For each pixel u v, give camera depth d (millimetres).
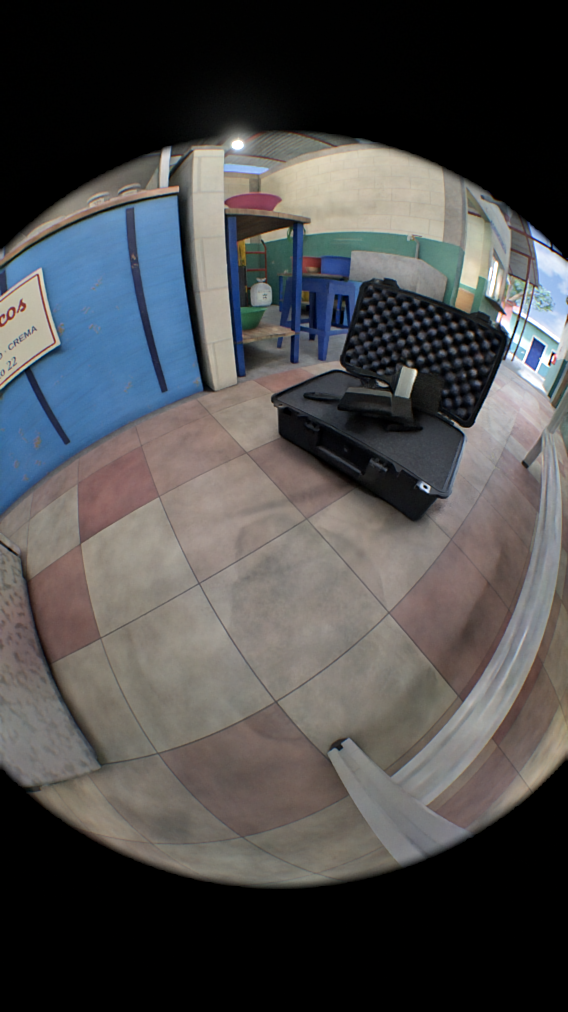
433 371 481
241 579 408
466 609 352
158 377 664
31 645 225
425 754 102
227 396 781
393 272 902
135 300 413
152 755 199
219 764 209
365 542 450
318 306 815
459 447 456
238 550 441
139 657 312
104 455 618
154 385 681
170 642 335
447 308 345
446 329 387
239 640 345
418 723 237
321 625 360
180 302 505
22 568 374
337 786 178
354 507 499
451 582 390
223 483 537
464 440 466
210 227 296
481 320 299
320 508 497
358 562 426
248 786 183
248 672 314
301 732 252
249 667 319
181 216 253
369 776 116
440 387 440
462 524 470
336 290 750
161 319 516
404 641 333
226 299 545
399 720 248
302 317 1877
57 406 477
